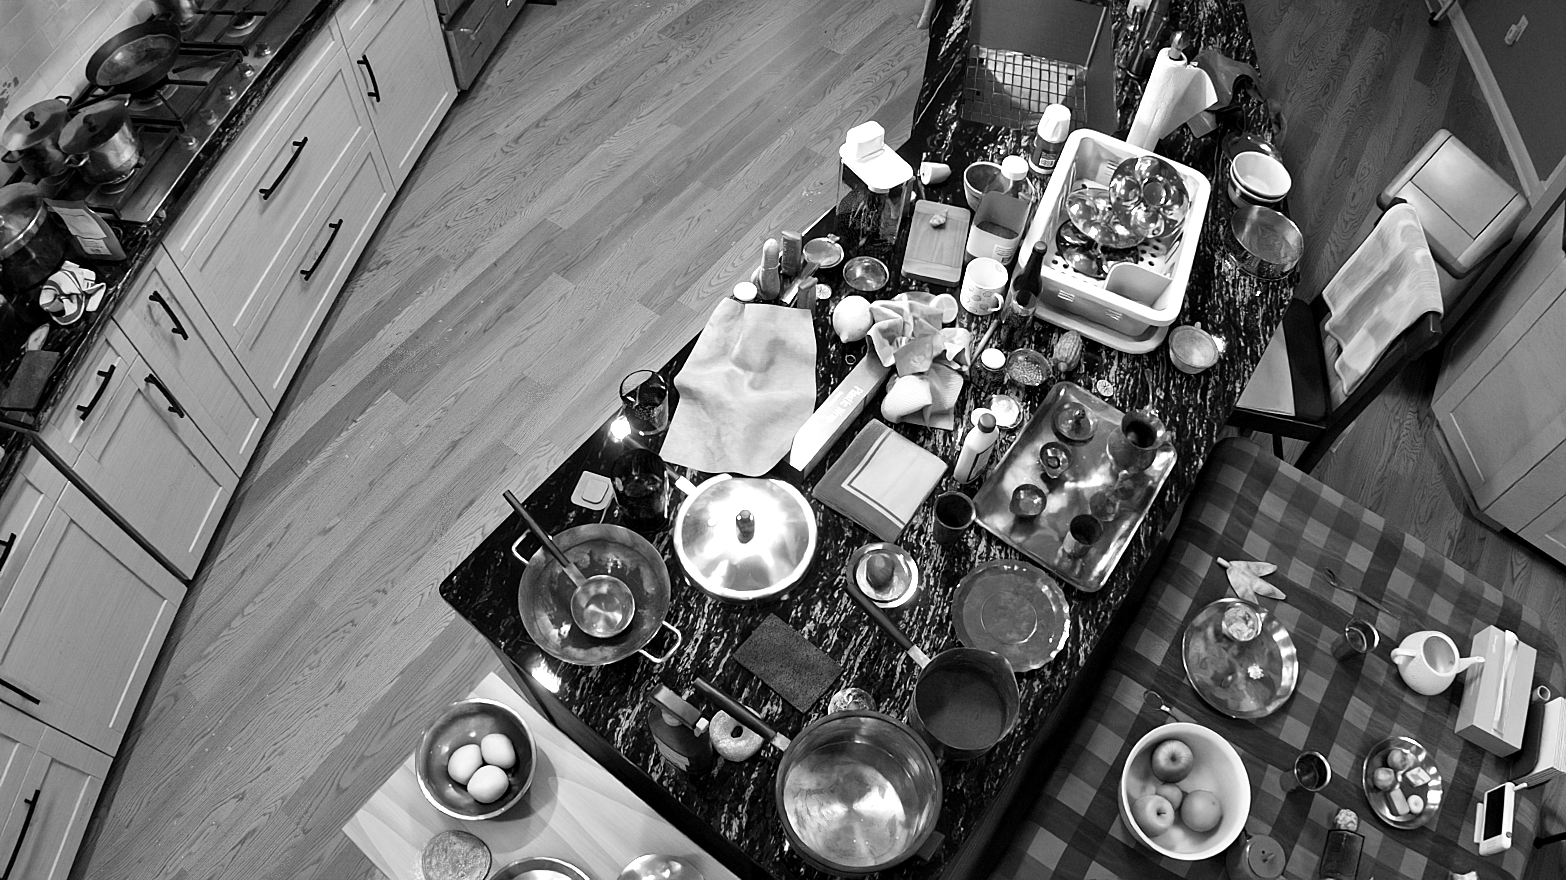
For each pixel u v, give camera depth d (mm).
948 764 1453
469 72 3427
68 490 1883
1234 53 2463
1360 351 2095
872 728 1388
